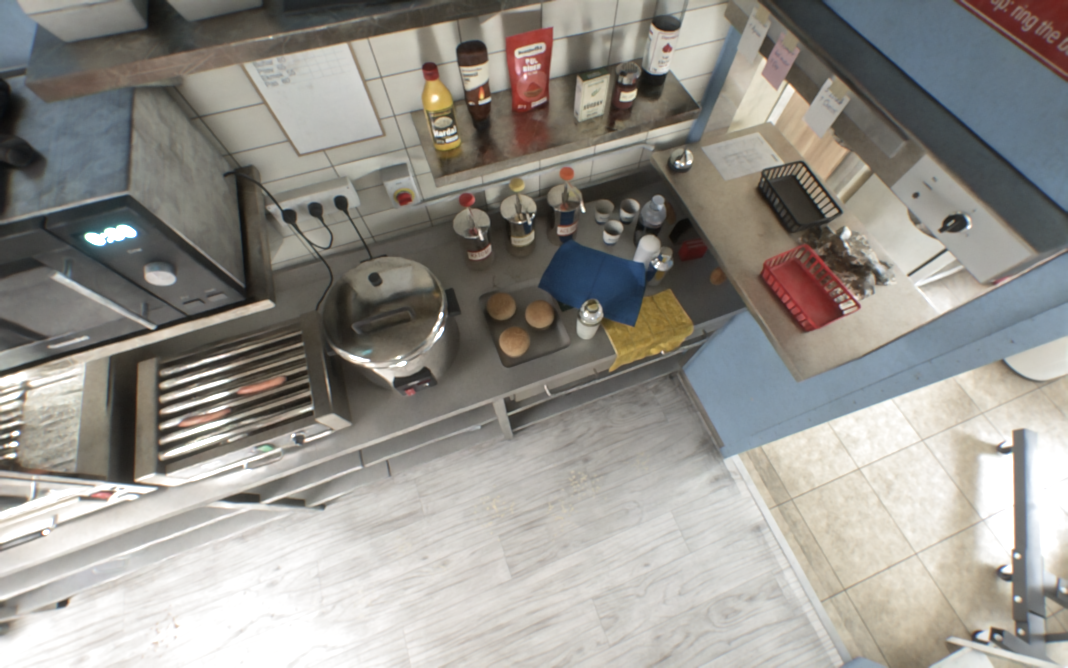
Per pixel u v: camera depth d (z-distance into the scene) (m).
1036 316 0.762
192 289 0.782
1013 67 0.693
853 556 1.891
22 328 0.732
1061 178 0.682
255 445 1.101
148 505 1.143
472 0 0.657
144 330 0.841
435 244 1.509
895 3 0.818
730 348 1.723
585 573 1.850
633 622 1.775
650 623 1.774
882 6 0.840
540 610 1.790
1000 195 0.705
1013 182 0.718
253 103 0.919
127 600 1.789
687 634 1.759
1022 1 0.658
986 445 2.110
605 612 1.789
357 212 1.280
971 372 2.277
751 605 1.806
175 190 0.736
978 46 0.725
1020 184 0.716
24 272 0.645
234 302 0.851
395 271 1.143
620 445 2.090
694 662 1.719
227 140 0.966
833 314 1.188
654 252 1.388
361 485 1.808
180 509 1.143
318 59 0.885
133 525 1.121
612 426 2.130
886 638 1.761
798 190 1.386
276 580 1.826
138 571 1.835
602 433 2.114
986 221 0.704
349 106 0.992
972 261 0.741
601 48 1.102
